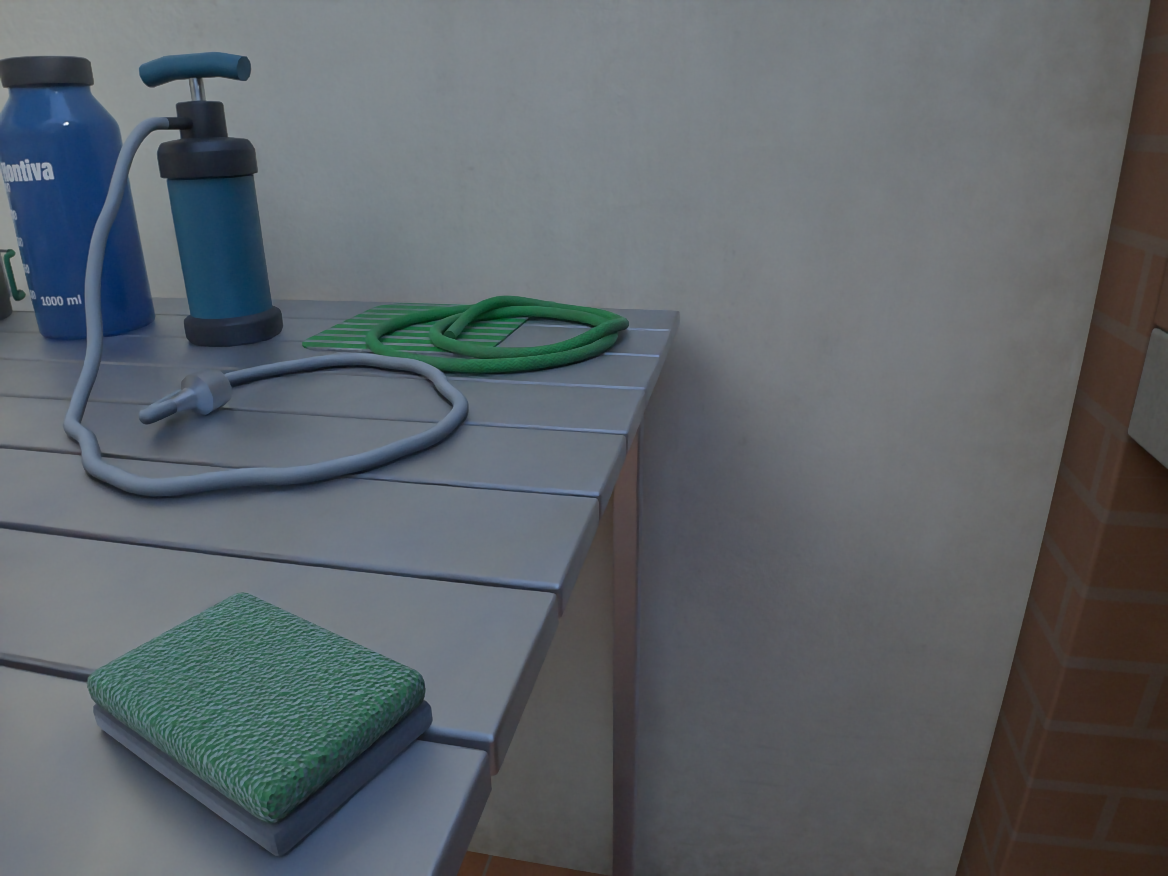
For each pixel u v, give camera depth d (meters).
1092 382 0.596
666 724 0.848
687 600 0.784
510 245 0.689
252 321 0.566
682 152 0.631
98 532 0.297
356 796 0.176
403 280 0.721
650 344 0.549
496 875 0.956
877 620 0.749
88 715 0.201
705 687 0.819
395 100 0.662
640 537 0.717
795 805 0.854
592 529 0.311
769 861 0.892
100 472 0.336
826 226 0.629
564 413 0.418
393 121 0.669
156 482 0.322
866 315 0.648
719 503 0.738
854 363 0.665
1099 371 0.585
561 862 0.963
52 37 0.703
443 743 0.198
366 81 0.661
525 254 0.689
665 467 0.736
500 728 0.199
